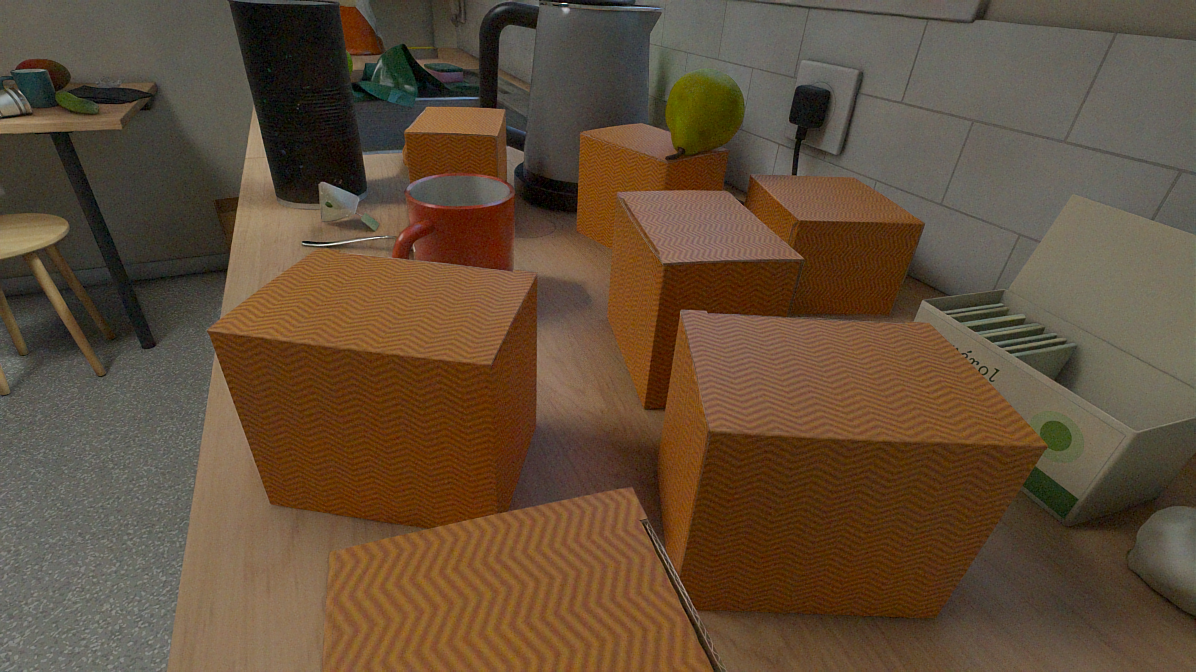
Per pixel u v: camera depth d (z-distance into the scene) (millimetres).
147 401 1703
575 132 637
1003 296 399
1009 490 213
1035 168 452
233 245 546
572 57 606
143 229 2247
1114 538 302
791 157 684
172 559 1266
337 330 239
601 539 158
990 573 279
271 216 612
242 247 544
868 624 253
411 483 267
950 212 521
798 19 637
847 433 202
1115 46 394
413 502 274
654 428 357
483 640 132
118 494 1407
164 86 2053
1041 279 379
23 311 2078
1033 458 204
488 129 555
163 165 2170
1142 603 269
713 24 766
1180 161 375
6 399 1675
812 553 233
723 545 231
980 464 206
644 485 316
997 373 333
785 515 221
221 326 237
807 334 258
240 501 291
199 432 1605
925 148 531
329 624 134
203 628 235
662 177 502
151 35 1969
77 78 1944
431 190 456
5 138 1943
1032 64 441
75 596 1180
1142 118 388
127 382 1772
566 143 645
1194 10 362
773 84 689
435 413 242
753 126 733
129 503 1386
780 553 233
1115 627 258
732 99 486
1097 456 287
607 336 445
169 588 1208
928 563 236
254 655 227
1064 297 366
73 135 2015
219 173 2260
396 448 256
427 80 1268
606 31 595
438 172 551
